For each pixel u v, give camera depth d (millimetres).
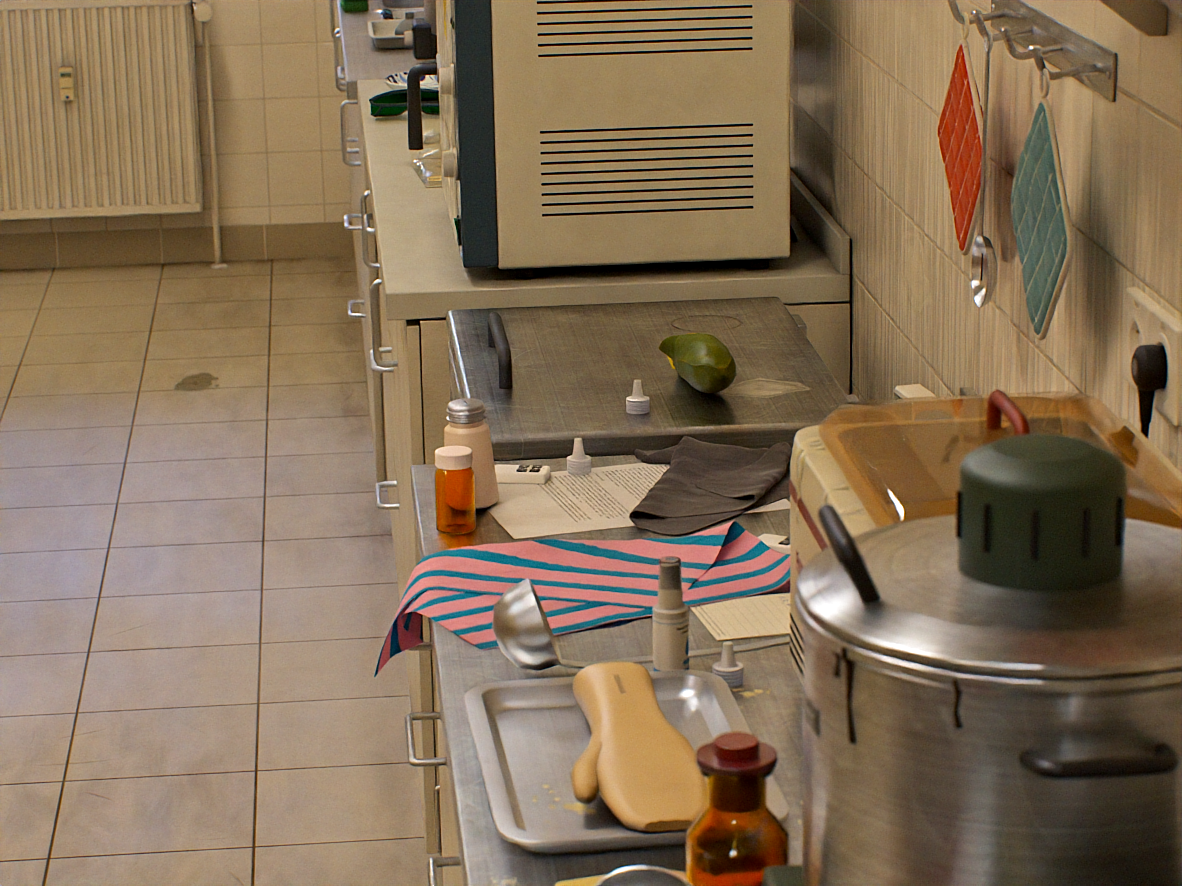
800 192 4281
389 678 5125
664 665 2552
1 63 8039
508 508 3064
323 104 8270
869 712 1774
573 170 3937
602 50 3898
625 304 3877
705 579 2831
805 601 1824
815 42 4203
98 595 5582
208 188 8303
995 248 3138
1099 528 1795
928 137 3456
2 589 5627
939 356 3449
